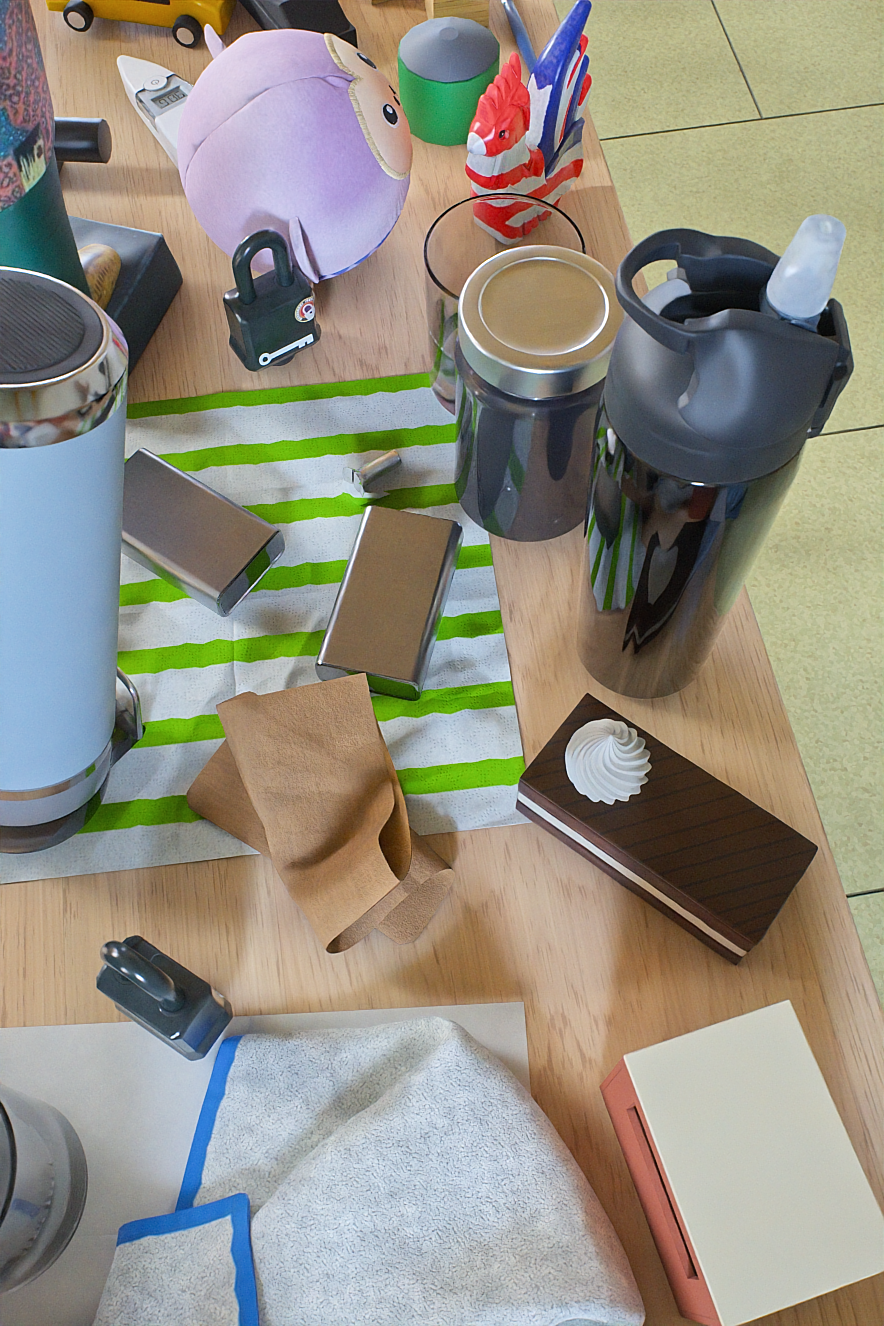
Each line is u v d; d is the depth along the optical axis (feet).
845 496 4.942
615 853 1.657
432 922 1.728
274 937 1.723
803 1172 1.305
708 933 1.659
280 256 1.995
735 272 1.239
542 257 1.693
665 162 5.847
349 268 2.179
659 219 5.674
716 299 1.275
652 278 5.506
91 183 2.427
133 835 1.794
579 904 1.735
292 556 2.010
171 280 2.249
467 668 1.908
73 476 1.261
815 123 5.951
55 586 1.360
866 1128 1.590
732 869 1.614
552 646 1.926
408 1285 1.421
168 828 1.798
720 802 1.658
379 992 1.685
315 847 1.758
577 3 2.048
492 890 1.748
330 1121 1.569
